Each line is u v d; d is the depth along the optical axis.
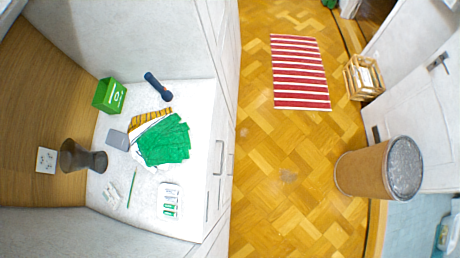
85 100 0.508
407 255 0.930
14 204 0.142
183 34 0.379
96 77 0.546
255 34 1.783
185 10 0.304
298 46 1.695
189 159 0.516
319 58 1.637
